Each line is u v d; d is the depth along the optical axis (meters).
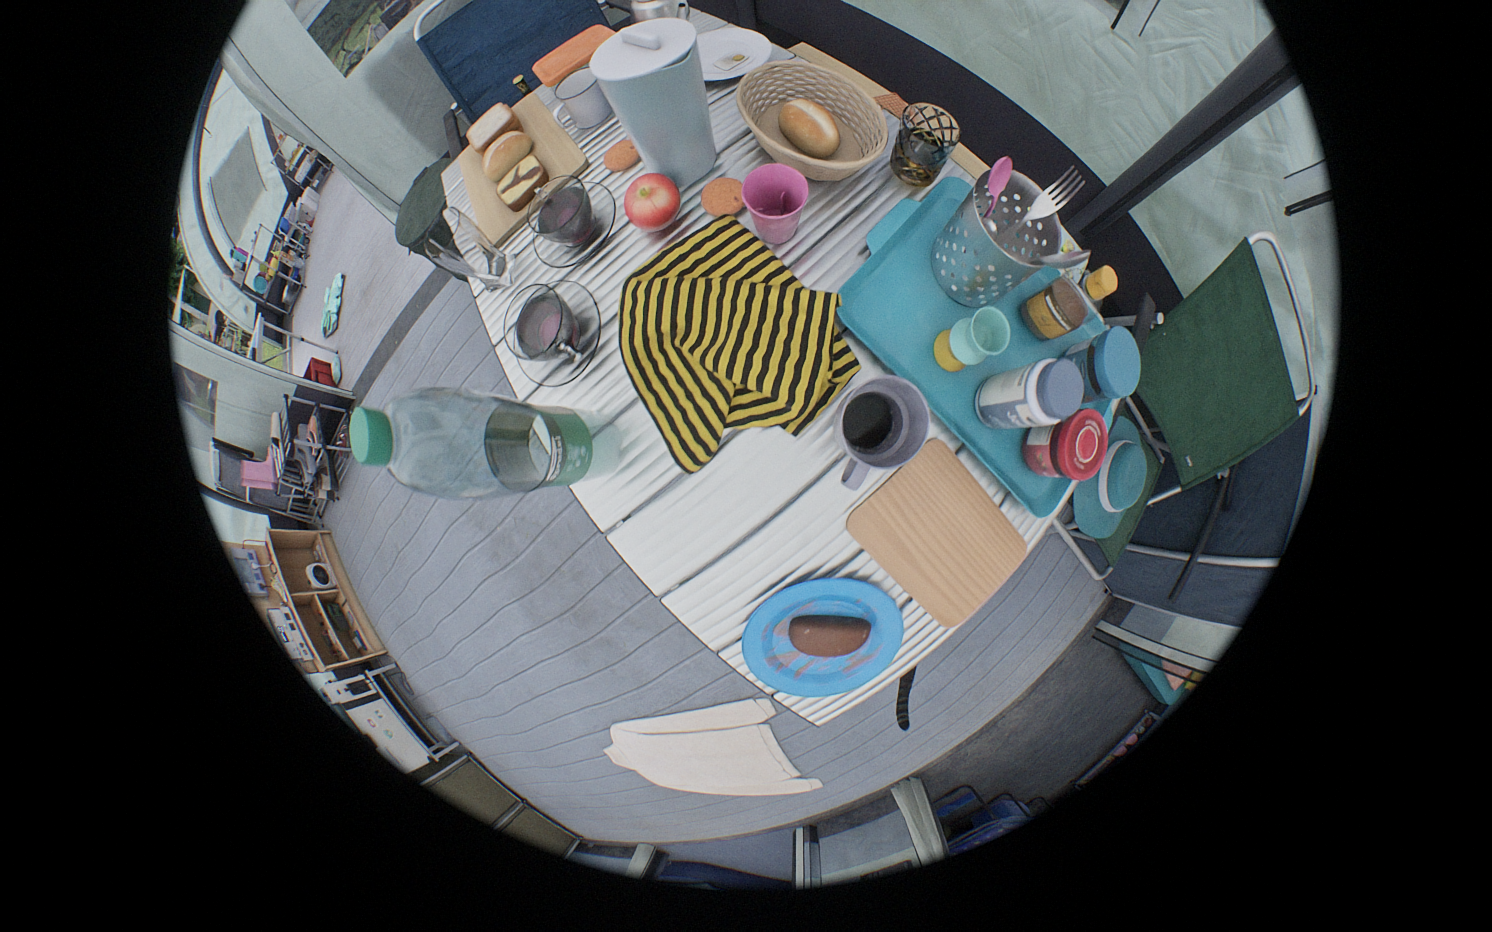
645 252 0.462
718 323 0.399
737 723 0.655
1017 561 0.286
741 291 0.405
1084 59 0.528
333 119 0.502
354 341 1.272
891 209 0.431
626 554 0.339
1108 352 0.269
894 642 0.266
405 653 0.608
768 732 0.634
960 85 1.006
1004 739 0.415
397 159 0.833
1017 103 0.859
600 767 0.500
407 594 0.785
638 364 0.393
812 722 0.236
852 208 0.464
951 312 0.404
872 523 0.329
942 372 0.382
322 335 1.325
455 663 0.667
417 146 0.877
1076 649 0.557
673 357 0.409
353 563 0.784
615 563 0.917
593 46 0.546
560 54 0.554
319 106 0.422
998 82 0.858
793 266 0.442
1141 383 0.463
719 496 0.359
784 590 0.303
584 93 0.487
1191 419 0.353
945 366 0.379
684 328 0.393
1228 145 0.236
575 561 0.918
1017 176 0.318
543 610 0.841
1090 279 0.269
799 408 0.352
